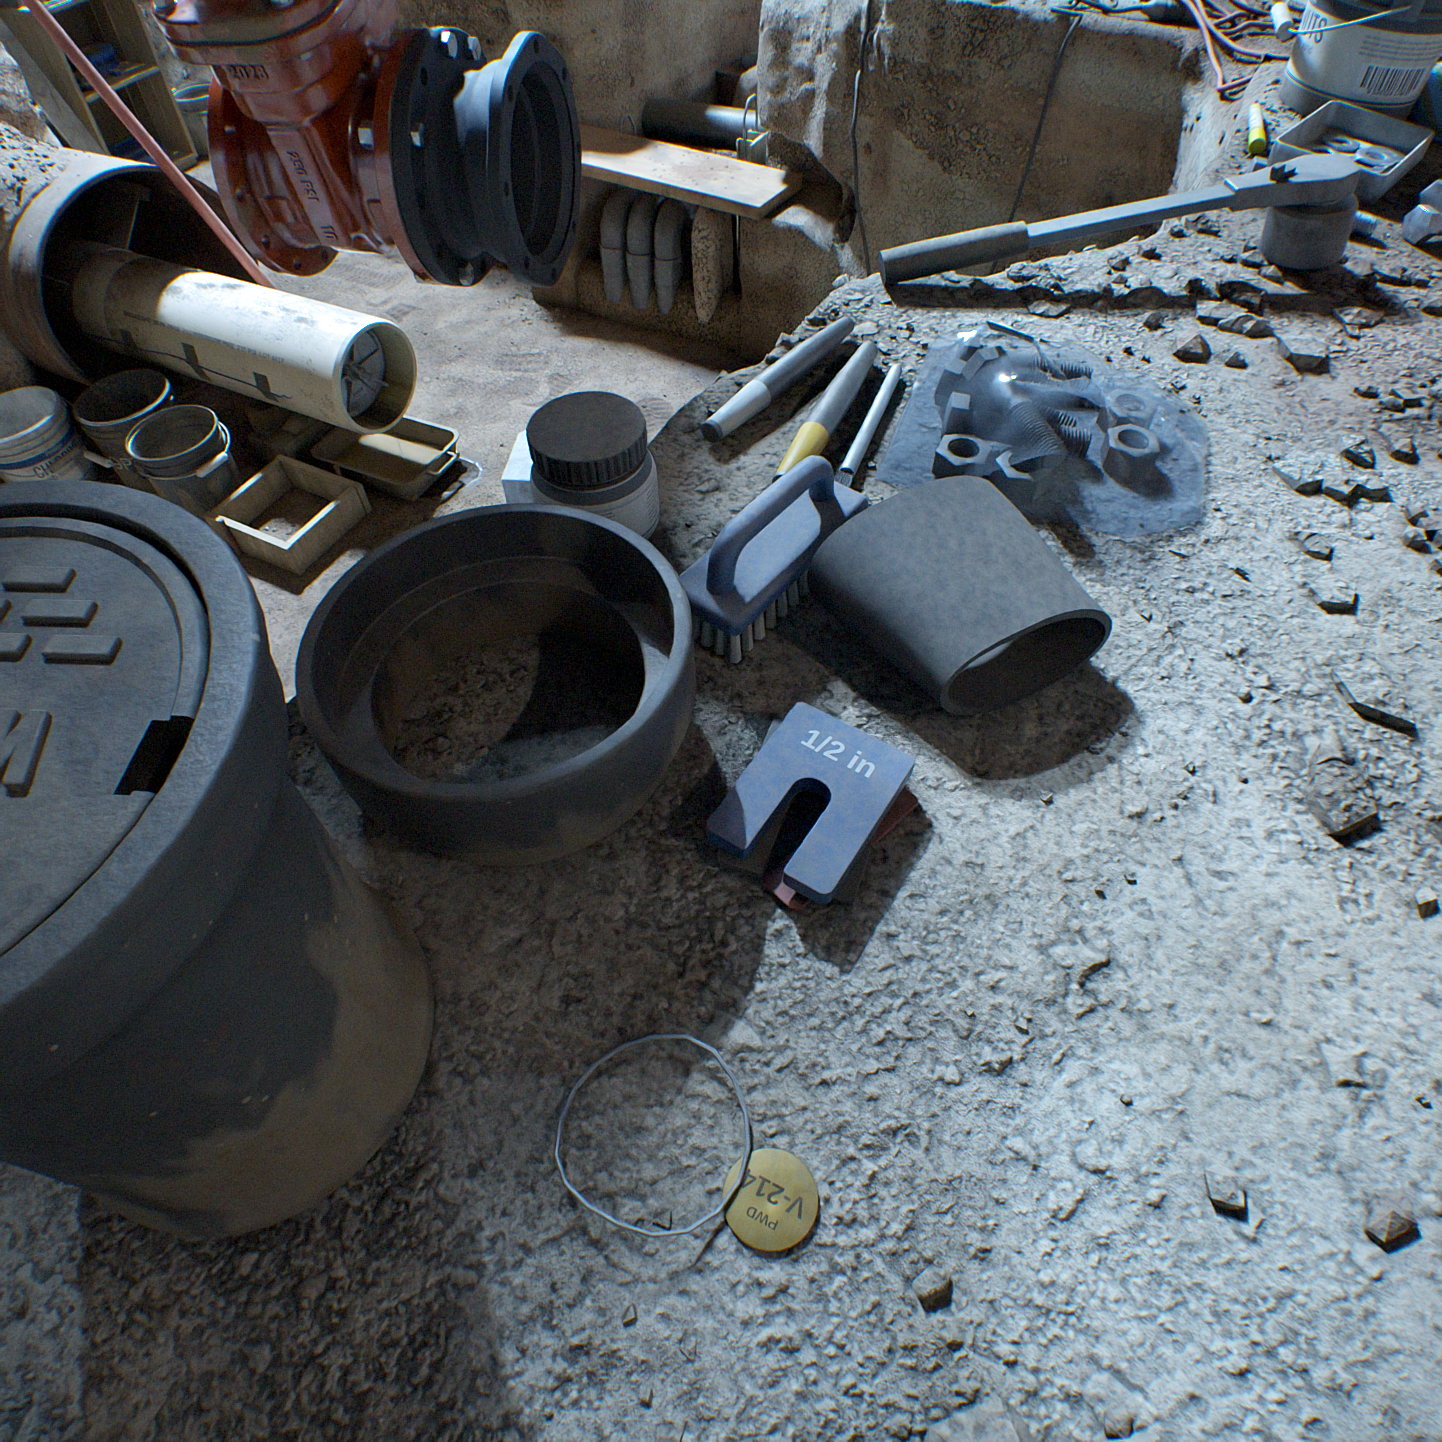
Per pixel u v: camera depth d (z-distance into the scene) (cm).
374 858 49.8
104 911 20.3
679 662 46.2
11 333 230.7
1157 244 90.1
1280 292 83.7
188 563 27.2
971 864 49.0
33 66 273.1
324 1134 37.2
